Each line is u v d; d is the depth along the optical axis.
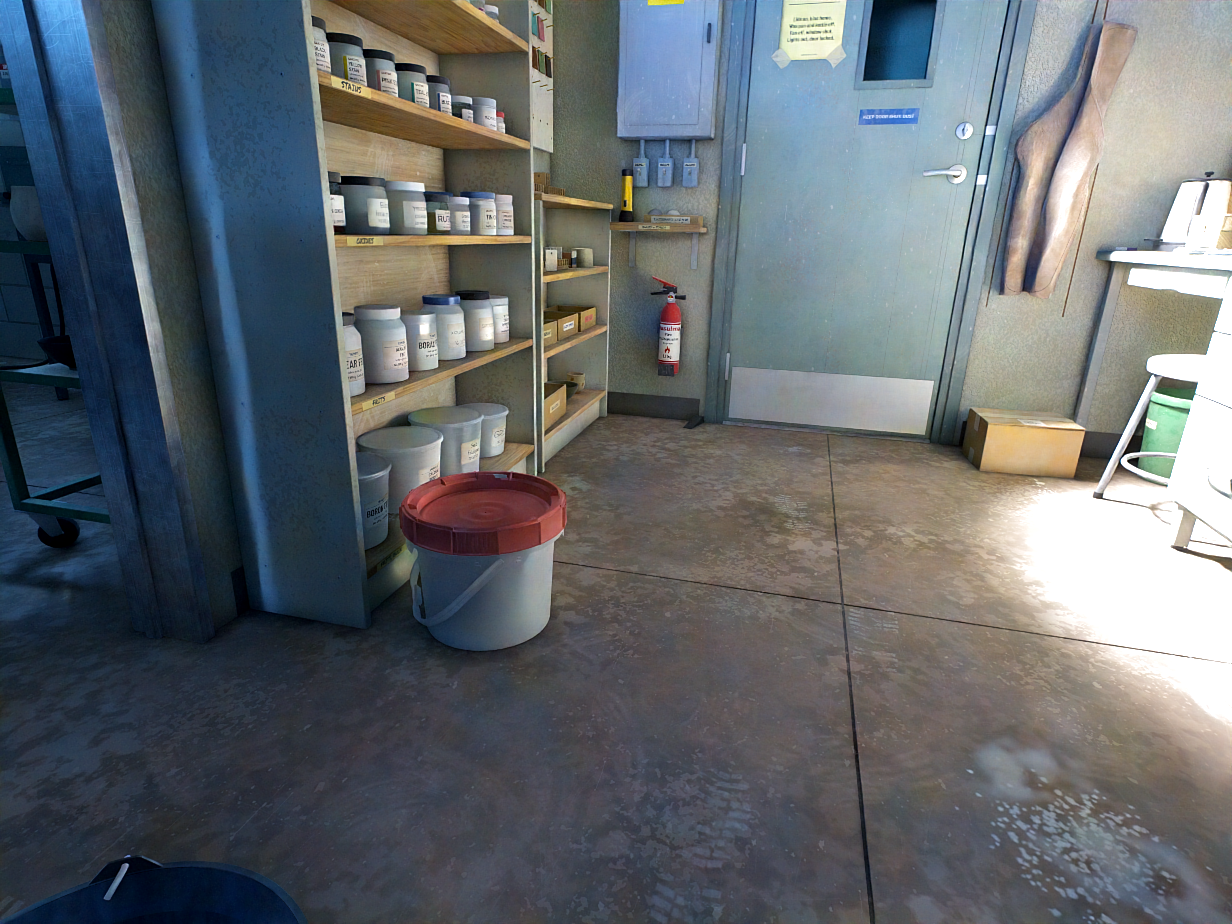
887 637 1.425
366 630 1.399
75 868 0.882
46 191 1.128
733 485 2.257
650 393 3.030
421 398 2.041
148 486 1.261
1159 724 1.196
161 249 1.188
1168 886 0.899
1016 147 2.376
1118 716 1.212
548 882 0.874
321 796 0.995
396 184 1.444
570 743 1.107
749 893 0.867
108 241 1.126
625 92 2.601
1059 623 1.497
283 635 1.376
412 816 0.965
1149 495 2.271
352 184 1.327
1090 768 1.091
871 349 2.747
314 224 1.168
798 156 2.614
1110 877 0.908
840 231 2.652
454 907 0.840
